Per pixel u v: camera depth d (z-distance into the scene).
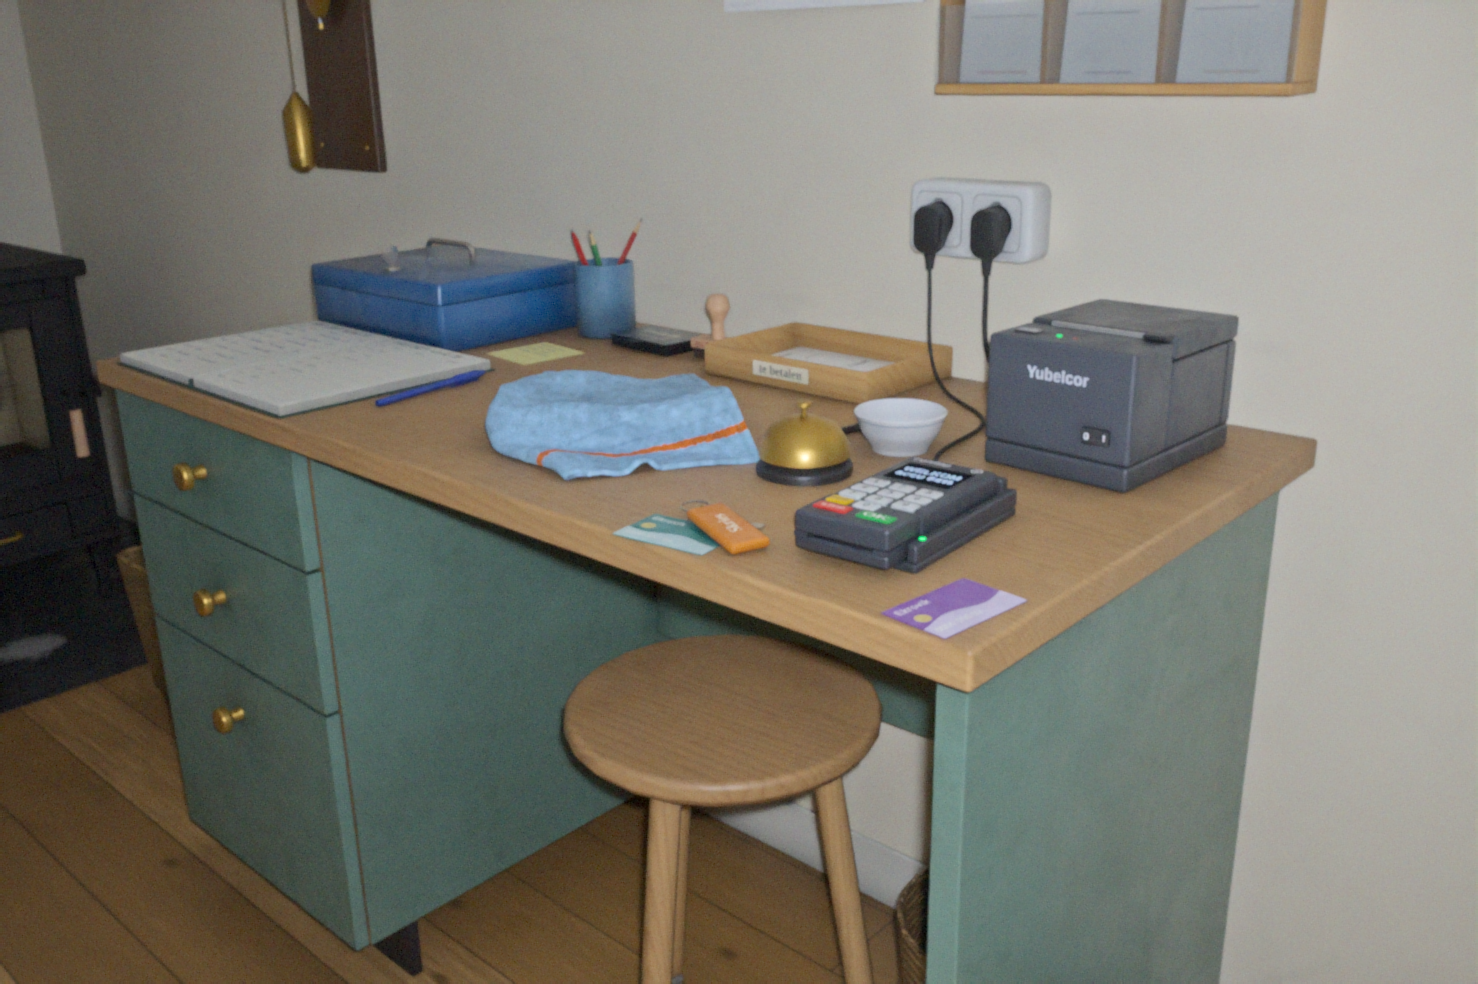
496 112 1.905
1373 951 1.293
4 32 2.984
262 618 1.501
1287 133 1.158
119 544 3.123
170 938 1.709
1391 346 1.142
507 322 1.682
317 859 1.564
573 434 1.188
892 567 0.916
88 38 2.778
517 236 1.943
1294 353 1.201
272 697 1.537
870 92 1.450
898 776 1.680
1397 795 1.237
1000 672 0.865
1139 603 1.017
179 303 2.793
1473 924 1.218
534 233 1.914
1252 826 1.350
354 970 1.641
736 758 1.217
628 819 1.955
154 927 1.731
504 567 1.599
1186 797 1.190
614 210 1.784
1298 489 1.230
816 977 1.612
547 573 1.655
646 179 1.726
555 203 1.865
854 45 1.449
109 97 2.779
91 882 1.830
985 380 1.440
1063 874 1.013
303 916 1.747
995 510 0.987
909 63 1.406
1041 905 0.994
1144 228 1.271
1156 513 1.016
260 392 1.399
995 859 0.917
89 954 1.681
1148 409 1.057
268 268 2.488
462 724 1.600
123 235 2.904
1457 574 1.151
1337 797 1.279
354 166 2.165
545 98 1.824
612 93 1.730
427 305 1.614
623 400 1.217
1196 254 1.241
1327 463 1.205
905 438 1.156
